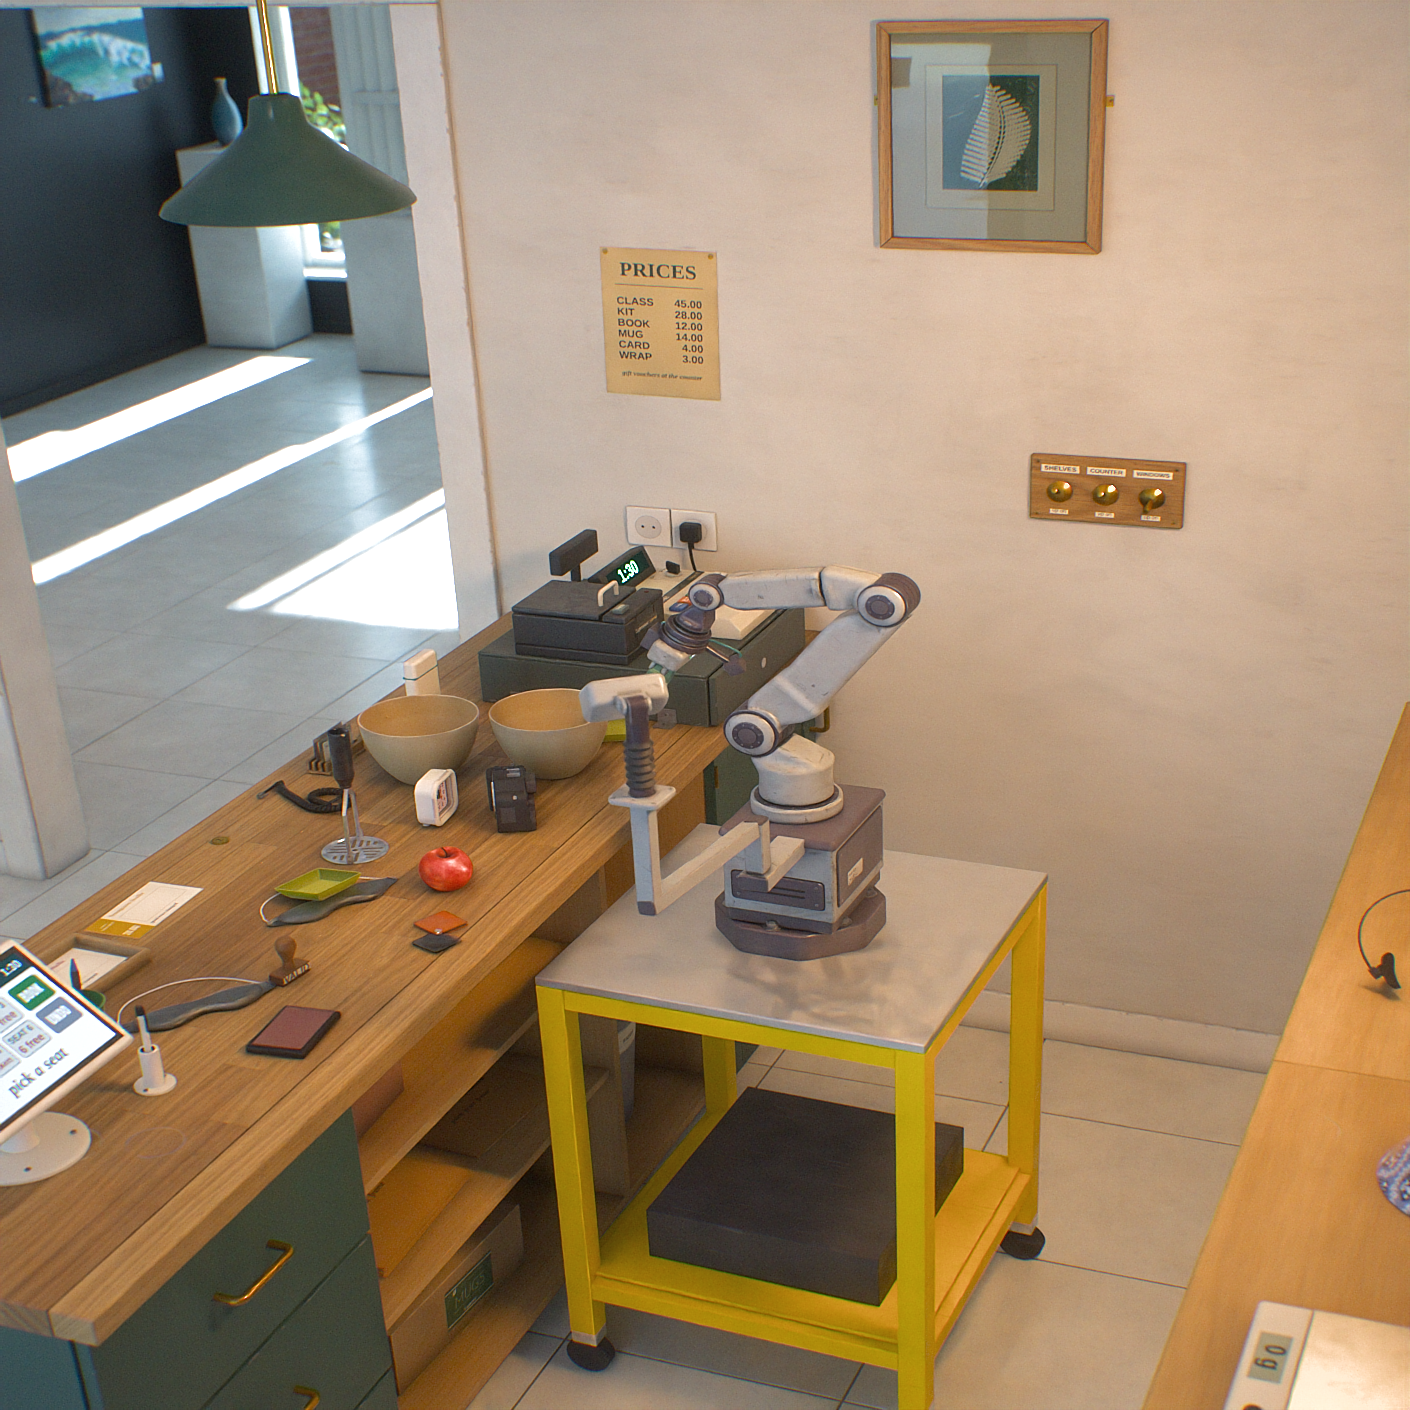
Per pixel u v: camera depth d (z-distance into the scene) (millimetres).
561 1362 3460
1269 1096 2605
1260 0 3298
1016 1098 3498
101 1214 2440
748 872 2926
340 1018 2819
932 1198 3035
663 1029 4021
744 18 3593
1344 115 3331
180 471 8307
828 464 3910
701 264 3819
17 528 4837
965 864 3364
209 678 6284
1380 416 3520
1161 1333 3471
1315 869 3934
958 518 3868
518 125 3823
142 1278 2337
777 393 3882
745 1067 4246
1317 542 3654
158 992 2899
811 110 3624
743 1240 3284
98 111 9416
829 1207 3321
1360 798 3839
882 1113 3553
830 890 3041
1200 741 3899
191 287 10189
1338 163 3366
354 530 7539
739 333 3855
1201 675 3840
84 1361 2334
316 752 3548
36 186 9133
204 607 6855
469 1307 3395
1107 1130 4002
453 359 4066
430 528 7527
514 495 4176
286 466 8316
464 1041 3213
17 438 8846
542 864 3209
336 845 3291
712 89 3668
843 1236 3253
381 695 6114
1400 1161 2418
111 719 6023
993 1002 4304
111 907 3133
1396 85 3285
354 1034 2781
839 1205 3325
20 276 9125
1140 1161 3908
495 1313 3420
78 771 5700
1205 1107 4059
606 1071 3568
